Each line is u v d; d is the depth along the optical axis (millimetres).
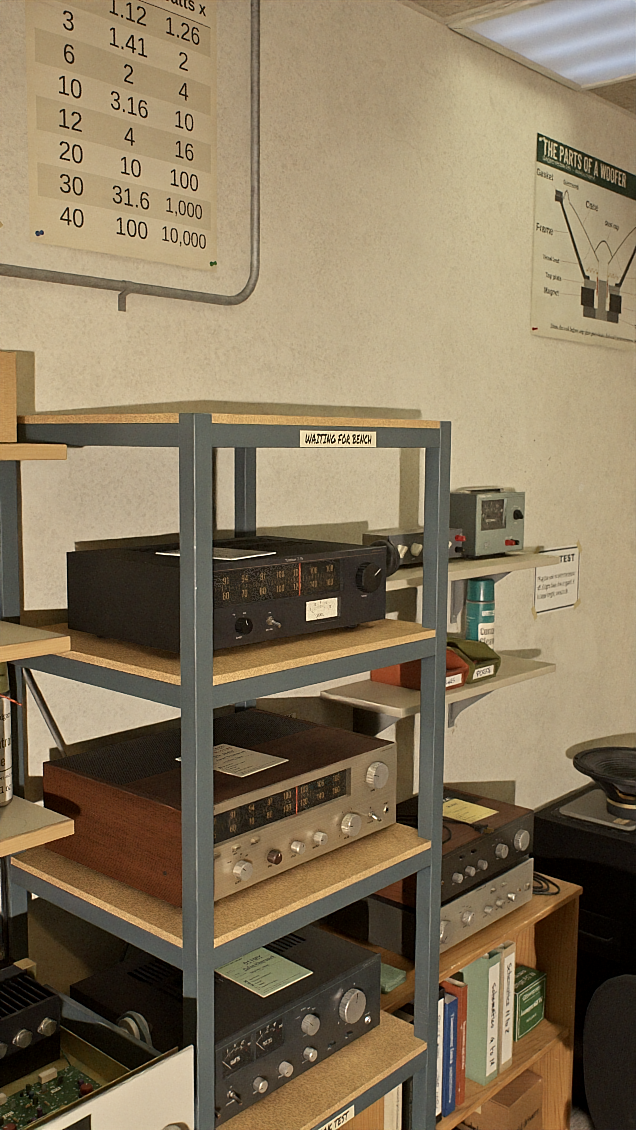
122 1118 1144
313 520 2206
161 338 1873
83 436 1447
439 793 1750
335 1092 1648
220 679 1365
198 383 1944
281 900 1516
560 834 2850
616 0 2234
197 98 1879
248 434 1363
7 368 1407
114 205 1766
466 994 2246
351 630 1690
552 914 2576
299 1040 1664
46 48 1654
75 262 1730
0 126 1612
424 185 2384
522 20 2345
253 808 1540
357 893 1613
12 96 1622
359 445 1527
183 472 1314
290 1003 1641
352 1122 2058
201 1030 1391
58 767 1625
